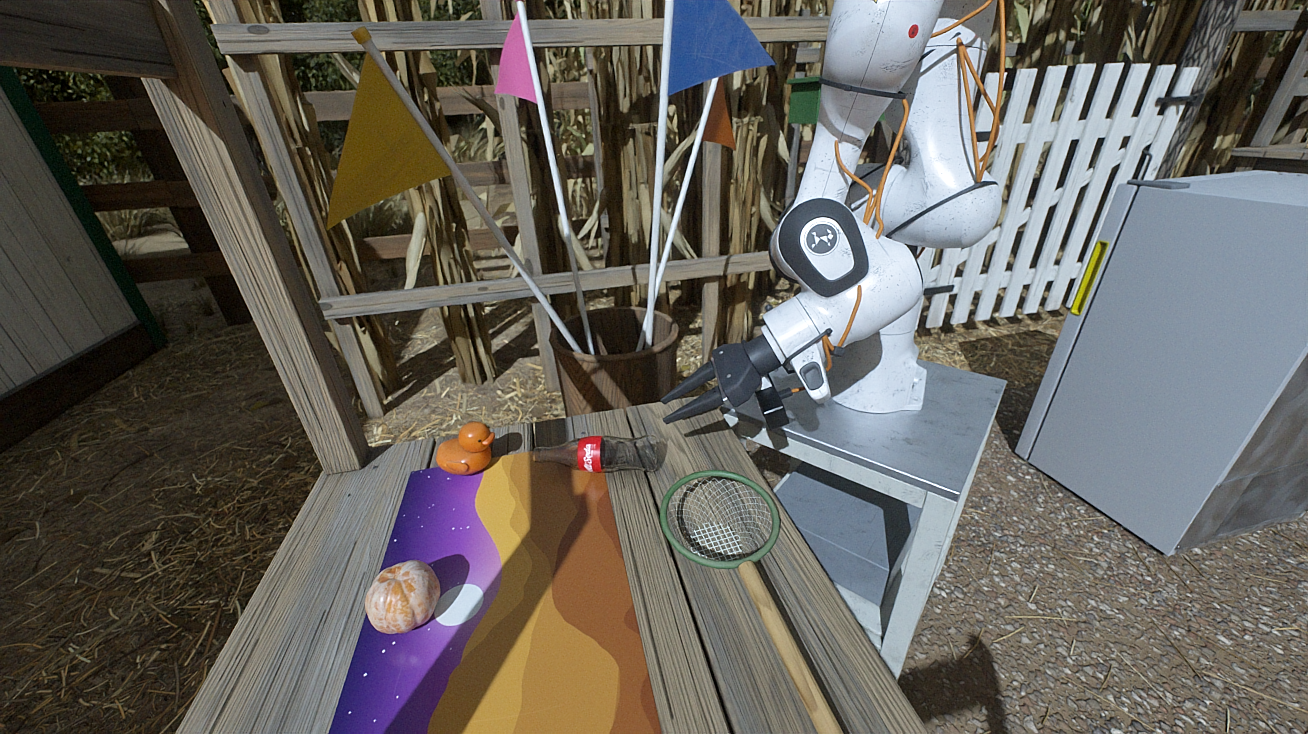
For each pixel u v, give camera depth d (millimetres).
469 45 1495
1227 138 2548
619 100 1902
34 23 347
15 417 1962
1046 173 2091
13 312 2018
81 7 387
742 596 520
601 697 436
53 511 1597
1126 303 1256
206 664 1124
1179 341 1163
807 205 552
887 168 557
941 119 650
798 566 551
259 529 1490
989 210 648
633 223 2143
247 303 595
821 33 1700
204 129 511
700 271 2005
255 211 556
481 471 717
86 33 388
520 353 2497
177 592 1301
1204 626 1105
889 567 892
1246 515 1254
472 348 2156
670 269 1971
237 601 1269
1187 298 1136
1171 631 1098
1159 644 1073
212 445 1890
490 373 2223
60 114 2384
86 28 389
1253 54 2357
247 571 1352
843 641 473
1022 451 1608
